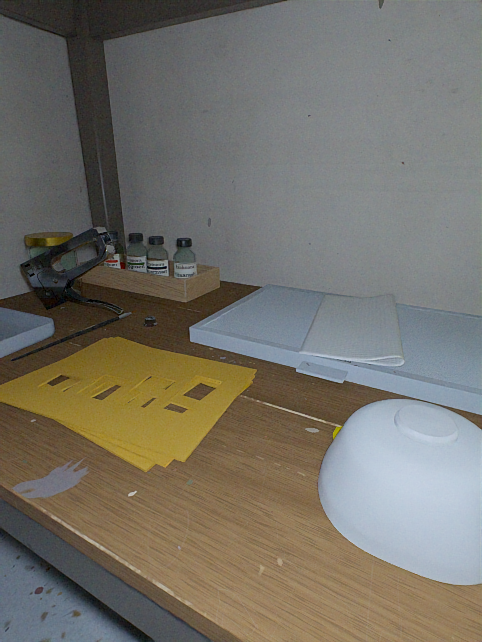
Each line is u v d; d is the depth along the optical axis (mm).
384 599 189
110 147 779
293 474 268
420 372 373
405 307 557
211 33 647
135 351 439
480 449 212
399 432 223
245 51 630
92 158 767
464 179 542
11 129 732
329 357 397
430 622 179
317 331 461
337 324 484
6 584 446
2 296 777
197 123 715
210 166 732
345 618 181
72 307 601
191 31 663
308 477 265
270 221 709
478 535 190
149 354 432
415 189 576
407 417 228
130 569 204
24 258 803
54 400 342
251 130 669
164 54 702
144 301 633
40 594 436
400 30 522
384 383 372
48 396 349
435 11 497
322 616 181
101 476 264
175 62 696
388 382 369
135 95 761
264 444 297
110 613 418
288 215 688
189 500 246
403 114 552
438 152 546
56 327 522
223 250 780
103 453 286
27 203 787
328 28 562
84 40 686
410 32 517
